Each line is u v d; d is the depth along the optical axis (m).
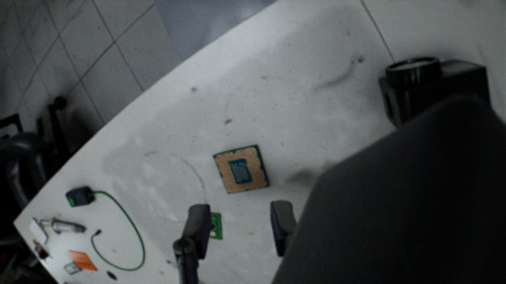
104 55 1.066
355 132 0.193
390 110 0.157
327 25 0.171
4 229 0.914
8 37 1.204
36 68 1.210
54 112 1.151
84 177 0.288
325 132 0.200
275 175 0.223
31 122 1.376
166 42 0.978
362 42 0.169
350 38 0.170
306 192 0.221
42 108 1.299
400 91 0.129
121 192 0.278
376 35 0.164
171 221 0.272
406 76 0.127
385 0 0.152
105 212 0.300
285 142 0.210
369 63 0.173
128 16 0.973
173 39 0.387
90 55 1.084
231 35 0.191
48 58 1.160
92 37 1.049
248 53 0.193
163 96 0.223
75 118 1.241
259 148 0.218
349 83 0.182
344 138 0.197
